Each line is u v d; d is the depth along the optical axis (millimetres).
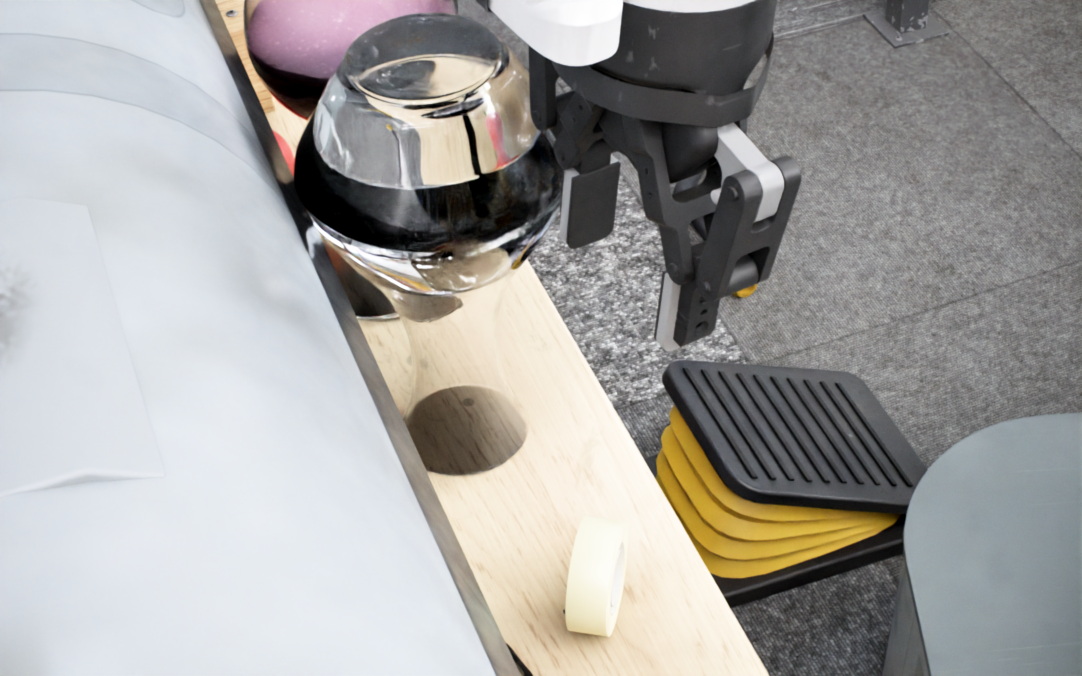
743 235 581
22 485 492
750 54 570
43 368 527
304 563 506
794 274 1805
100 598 466
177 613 468
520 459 899
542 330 969
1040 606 1113
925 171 1918
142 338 557
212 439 531
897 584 1503
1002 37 2104
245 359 576
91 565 474
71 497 493
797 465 1458
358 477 569
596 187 677
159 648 456
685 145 588
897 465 1525
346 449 578
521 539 860
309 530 521
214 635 466
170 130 678
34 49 678
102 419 516
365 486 568
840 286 1788
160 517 495
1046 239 1825
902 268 1803
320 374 609
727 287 602
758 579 1490
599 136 649
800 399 1554
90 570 473
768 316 1761
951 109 2000
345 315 709
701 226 1837
